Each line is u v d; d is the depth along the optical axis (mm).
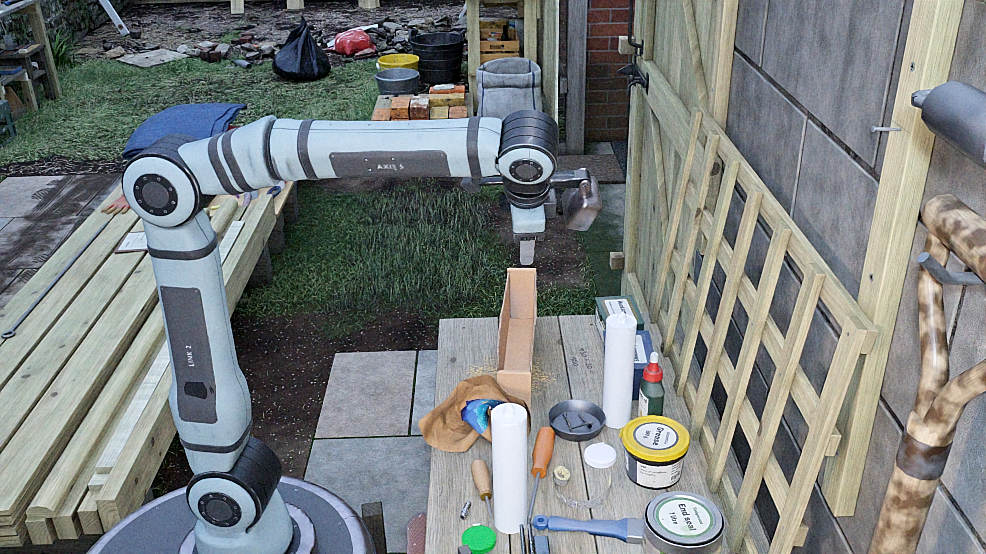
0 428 2396
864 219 1045
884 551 775
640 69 2723
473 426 1482
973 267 646
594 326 1840
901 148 892
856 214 1067
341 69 6722
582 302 3496
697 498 1191
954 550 862
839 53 1105
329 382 3061
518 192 1303
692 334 1555
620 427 1536
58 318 2966
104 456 2269
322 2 9156
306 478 2622
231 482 1561
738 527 1252
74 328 2858
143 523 1837
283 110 5828
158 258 1385
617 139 5192
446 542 1308
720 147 1517
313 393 3011
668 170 2491
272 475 1638
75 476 2249
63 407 2474
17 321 2906
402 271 3729
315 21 8358
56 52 6938
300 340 3316
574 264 3809
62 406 2479
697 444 1495
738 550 1271
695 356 1933
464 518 1345
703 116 1632
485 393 1576
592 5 4838
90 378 2597
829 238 1153
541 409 1591
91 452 2343
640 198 2949
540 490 1403
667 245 1762
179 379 1491
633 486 1406
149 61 6954
